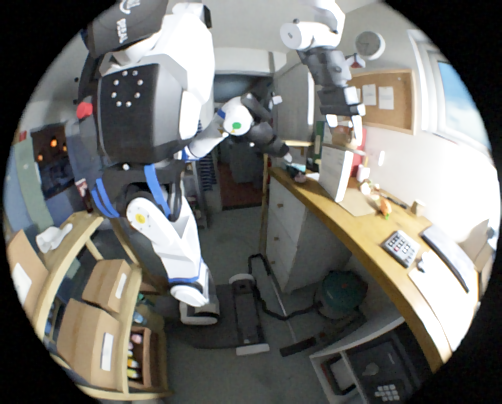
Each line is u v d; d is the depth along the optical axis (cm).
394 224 35.5
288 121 133.2
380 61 30.3
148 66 10.5
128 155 19.9
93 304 32.5
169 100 16.6
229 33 72.7
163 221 29.4
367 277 78.6
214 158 175.9
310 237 69.4
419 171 38.5
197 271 44.8
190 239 47.9
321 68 16.8
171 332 60.2
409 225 33.8
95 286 39.0
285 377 46.5
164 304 61.8
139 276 61.6
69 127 70.0
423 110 23.7
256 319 71.6
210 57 18.1
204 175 155.2
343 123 38.5
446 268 12.9
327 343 61.7
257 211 216.7
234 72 127.3
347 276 77.3
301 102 102.5
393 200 49.6
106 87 9.7
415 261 20.7
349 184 68.0
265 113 34.1
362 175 71.0
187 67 13.1
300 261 78.8
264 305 93.6
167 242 31.5
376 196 55.0
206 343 57.9
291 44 14.9
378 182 68.2
